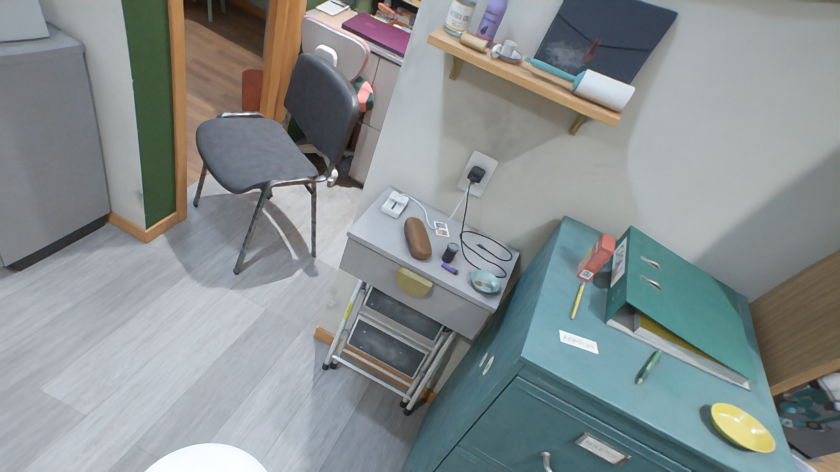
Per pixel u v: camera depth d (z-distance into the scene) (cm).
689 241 127.8
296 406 189.9
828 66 103.7
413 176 149.0
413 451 177.9
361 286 177.6
